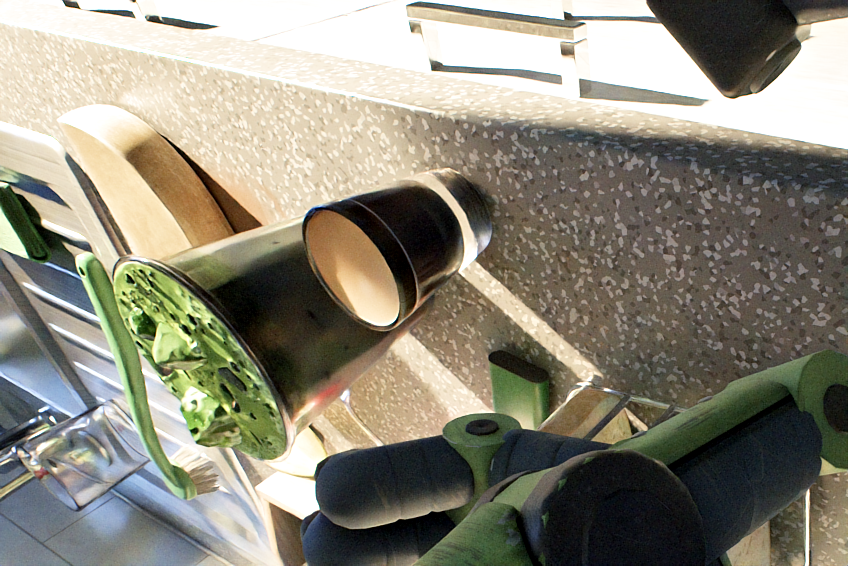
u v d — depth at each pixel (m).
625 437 0.340
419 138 0.310
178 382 0.329
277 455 0.324
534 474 0.083
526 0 0.544
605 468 0.076
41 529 0.955
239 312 0.283
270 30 0.501
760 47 0.132
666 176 0.258
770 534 0.342
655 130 0.274
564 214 0.293
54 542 0.938
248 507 0.724
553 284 0.320
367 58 0.445
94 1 0.583
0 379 0.956
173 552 0.921
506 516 0.074
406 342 0.407
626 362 0.324
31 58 0.440
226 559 0.899
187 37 0.393
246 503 0.720
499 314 0.351
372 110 0.315
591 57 0.433
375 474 0.126
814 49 0.433
